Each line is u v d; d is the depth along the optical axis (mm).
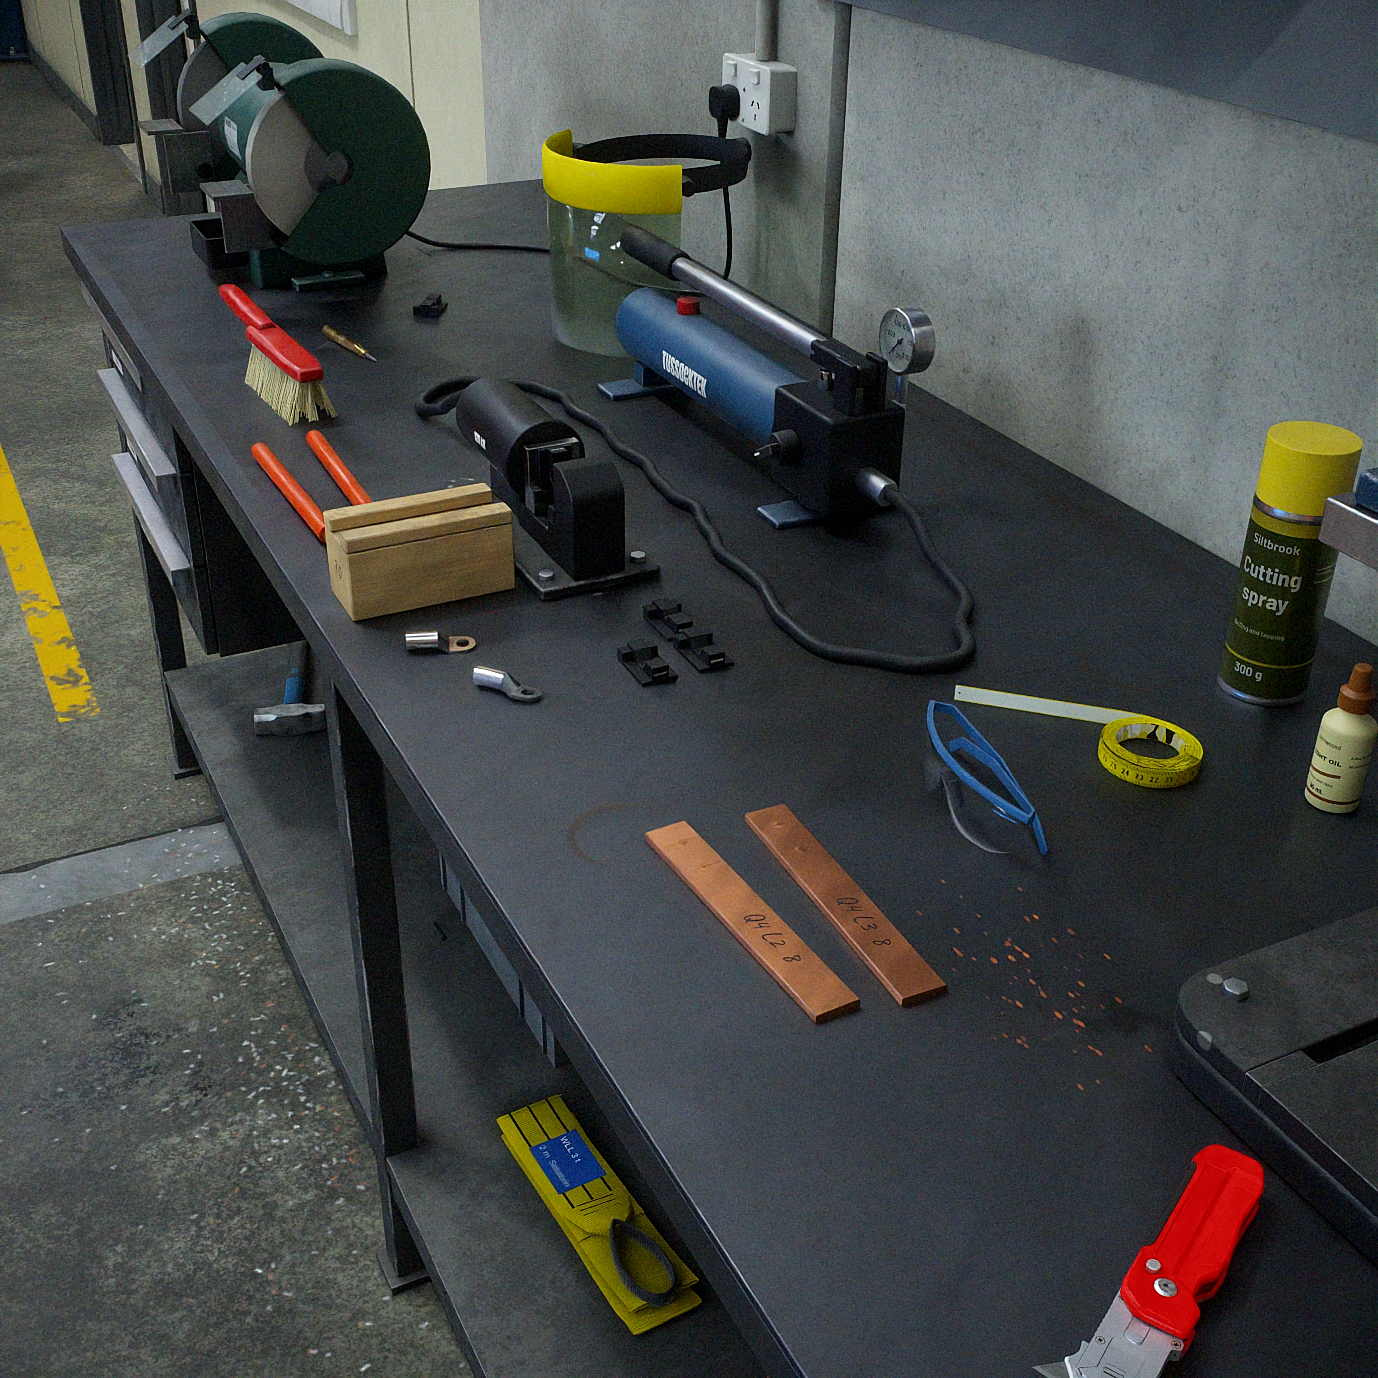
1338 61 1221
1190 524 1483
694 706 1221
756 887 1031
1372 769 1159
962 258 1703
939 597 1379
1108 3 1422
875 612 1354
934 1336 745
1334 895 1032
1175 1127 859
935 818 1099
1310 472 1139
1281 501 1159
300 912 2125
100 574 3399
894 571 1420
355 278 2113
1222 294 1388
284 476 1539
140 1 5435
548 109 2588
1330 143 1254
